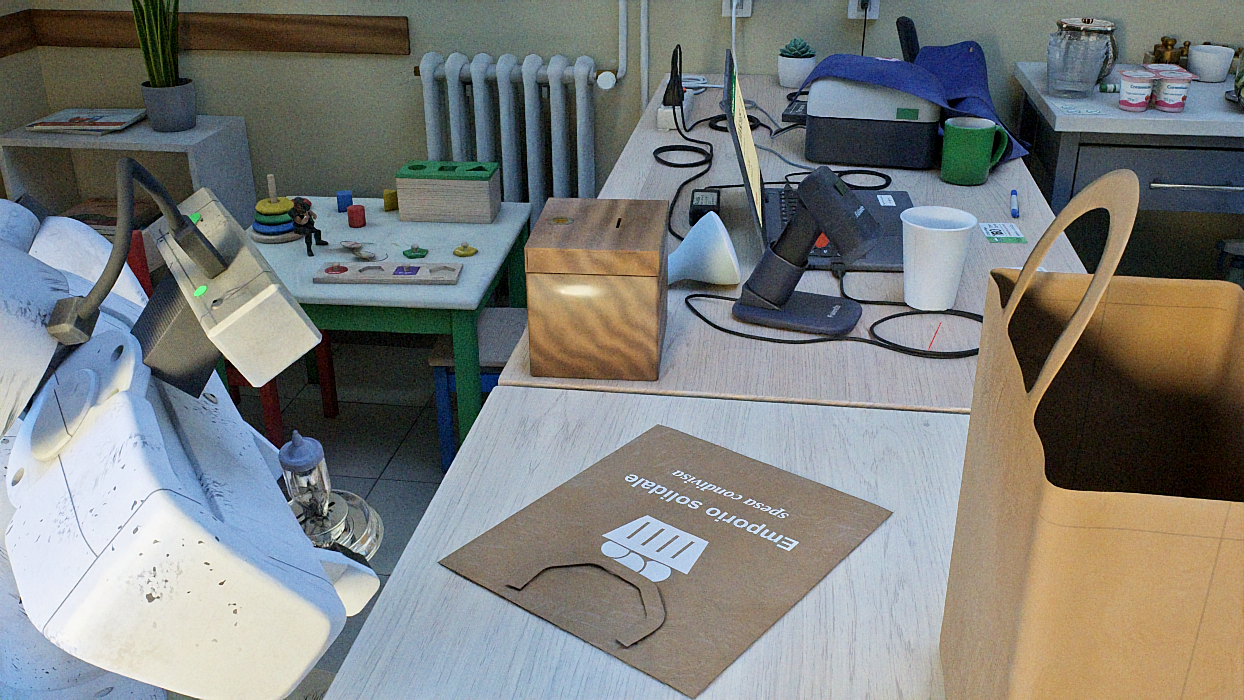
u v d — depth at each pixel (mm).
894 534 997
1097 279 549
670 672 836
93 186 3046
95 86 2969
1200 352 737
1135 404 756
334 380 2761
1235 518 494
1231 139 2157
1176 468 772
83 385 365
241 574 309
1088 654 534
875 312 1429
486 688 826
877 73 1941
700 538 988
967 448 777
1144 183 2208
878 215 1723
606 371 1262
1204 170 2182
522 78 2682
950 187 1888
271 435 2526
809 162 2023
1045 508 511
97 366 372
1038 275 733
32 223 366
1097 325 739
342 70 2856
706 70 2727
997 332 686
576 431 1163
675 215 1768
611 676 837
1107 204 587
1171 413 756
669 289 1500
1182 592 512
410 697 818
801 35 2662
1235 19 2516
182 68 2914
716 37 2692
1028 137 2610
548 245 1216
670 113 2214
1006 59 2619
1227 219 2695
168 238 386
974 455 752
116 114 2865
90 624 300
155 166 2996
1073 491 500
